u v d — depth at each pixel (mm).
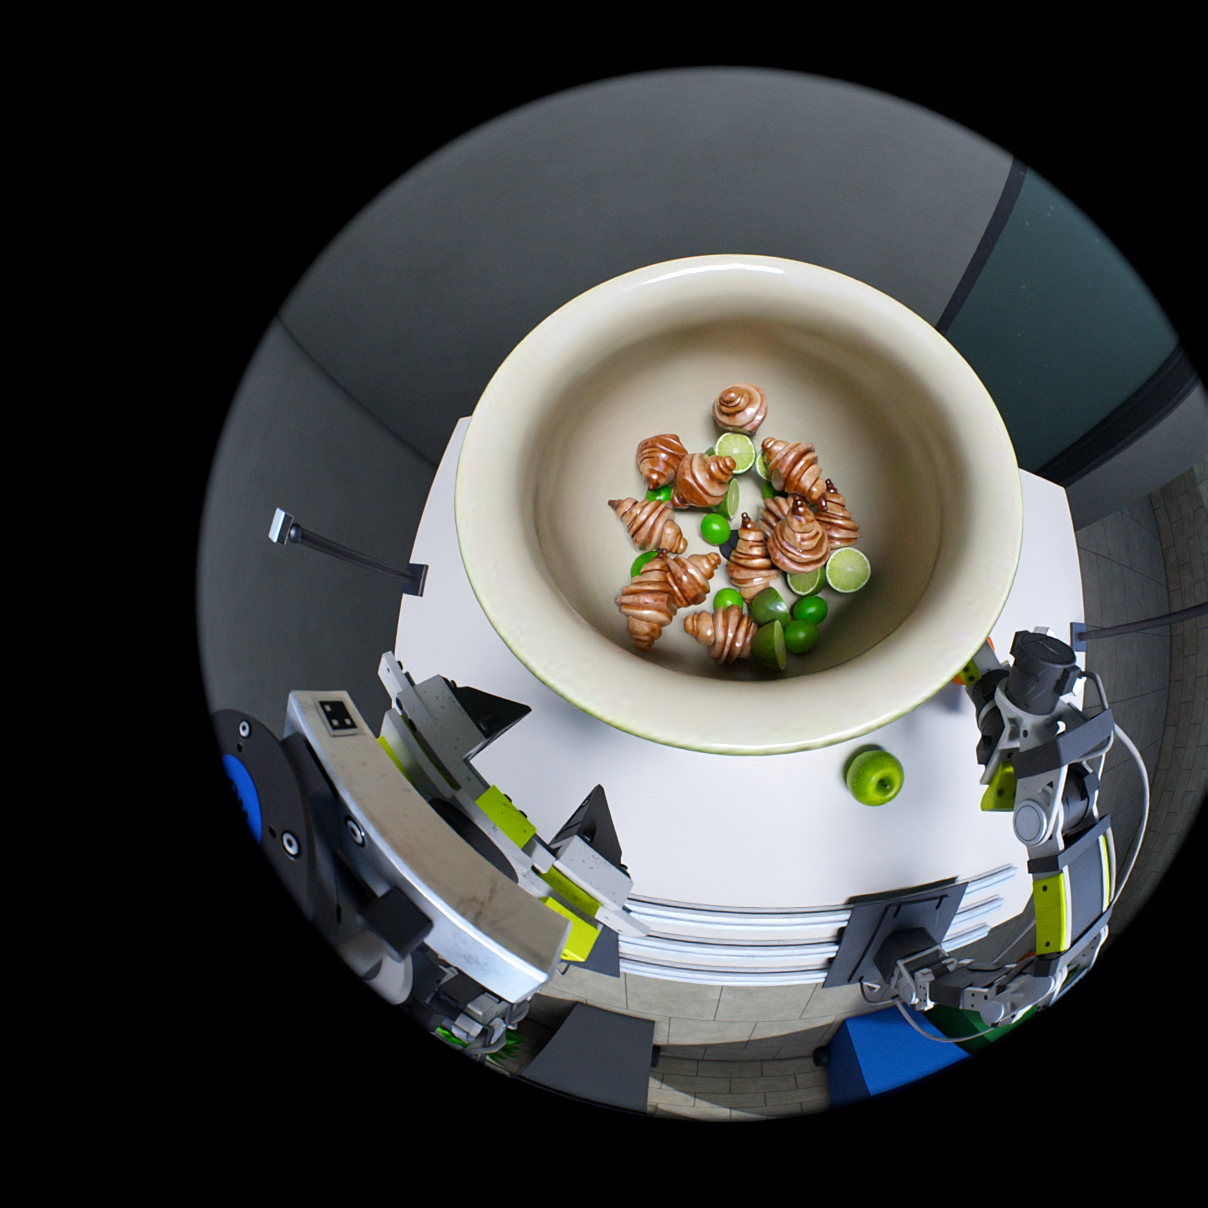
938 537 276
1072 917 65
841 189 273
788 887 406
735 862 417
